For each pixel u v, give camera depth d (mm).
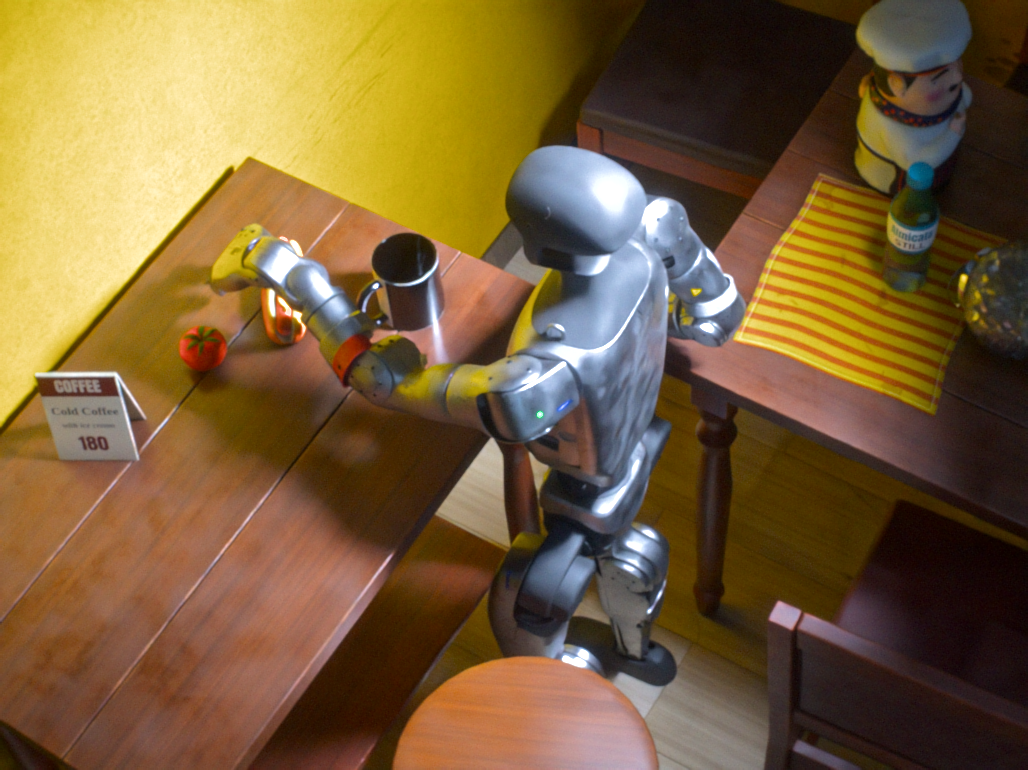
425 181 3088
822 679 2194
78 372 2321
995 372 2399
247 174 2493
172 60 2318
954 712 2051
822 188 2594
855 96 2694
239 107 2501
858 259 2519
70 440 2220
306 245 2414
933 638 2515
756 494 3202
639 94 3131
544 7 3205
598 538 2354
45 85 2116
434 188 3129
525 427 1999
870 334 2446
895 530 2617
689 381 2451
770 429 3276
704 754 2931
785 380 2414
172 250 2425
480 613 3104
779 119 3079
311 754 2650
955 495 2301
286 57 2551
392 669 2722
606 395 2046
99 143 2257
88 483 2224
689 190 3604
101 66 2194
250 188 2478
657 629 3065
